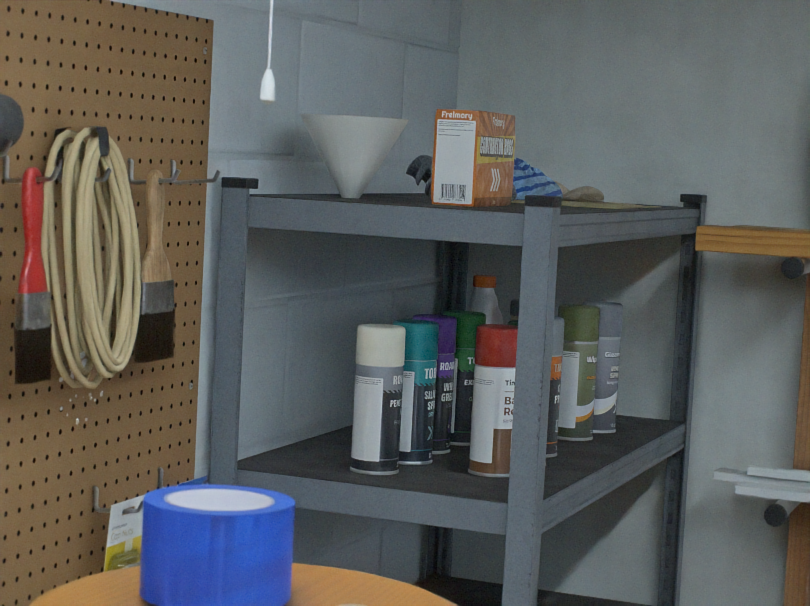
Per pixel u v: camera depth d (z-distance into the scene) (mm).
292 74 2526
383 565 3010
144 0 2131
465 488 2289
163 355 2097
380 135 2383
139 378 2149
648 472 3077
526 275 2174
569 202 2779
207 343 2350
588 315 2714
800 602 2906
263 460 2416
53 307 1960
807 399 2882
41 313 1848
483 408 2378
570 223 2242
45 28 1902
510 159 2452
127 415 2129
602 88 3067
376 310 2892
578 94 3083
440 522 2244
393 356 2343
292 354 2601
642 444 2727
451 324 2532
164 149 2161
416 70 2970
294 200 2291
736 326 3006
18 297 1824
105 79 2023
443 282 3122
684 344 2991
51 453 1979
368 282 2850
